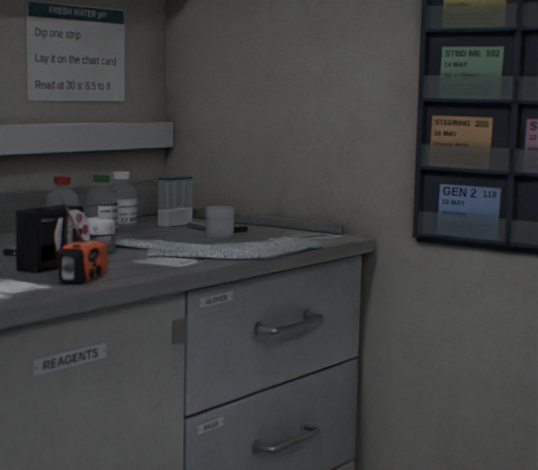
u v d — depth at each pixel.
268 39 2.410
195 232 2.296
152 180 2.596
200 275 1.818
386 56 2.238
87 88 2.392
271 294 2.033
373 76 2.260
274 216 2.446
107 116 2.454
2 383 1.525
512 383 2.139
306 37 2.350
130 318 1.726
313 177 2.373
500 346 2.147
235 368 1.964
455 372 2.212
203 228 2.318
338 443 2.282
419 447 2.279
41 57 2.277
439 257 2.209
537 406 2.113
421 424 2.271
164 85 2.598
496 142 2.103
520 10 2.028
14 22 2.214
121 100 2.481
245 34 2.446
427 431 2.264
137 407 1.760
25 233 1.758
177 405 1.841
